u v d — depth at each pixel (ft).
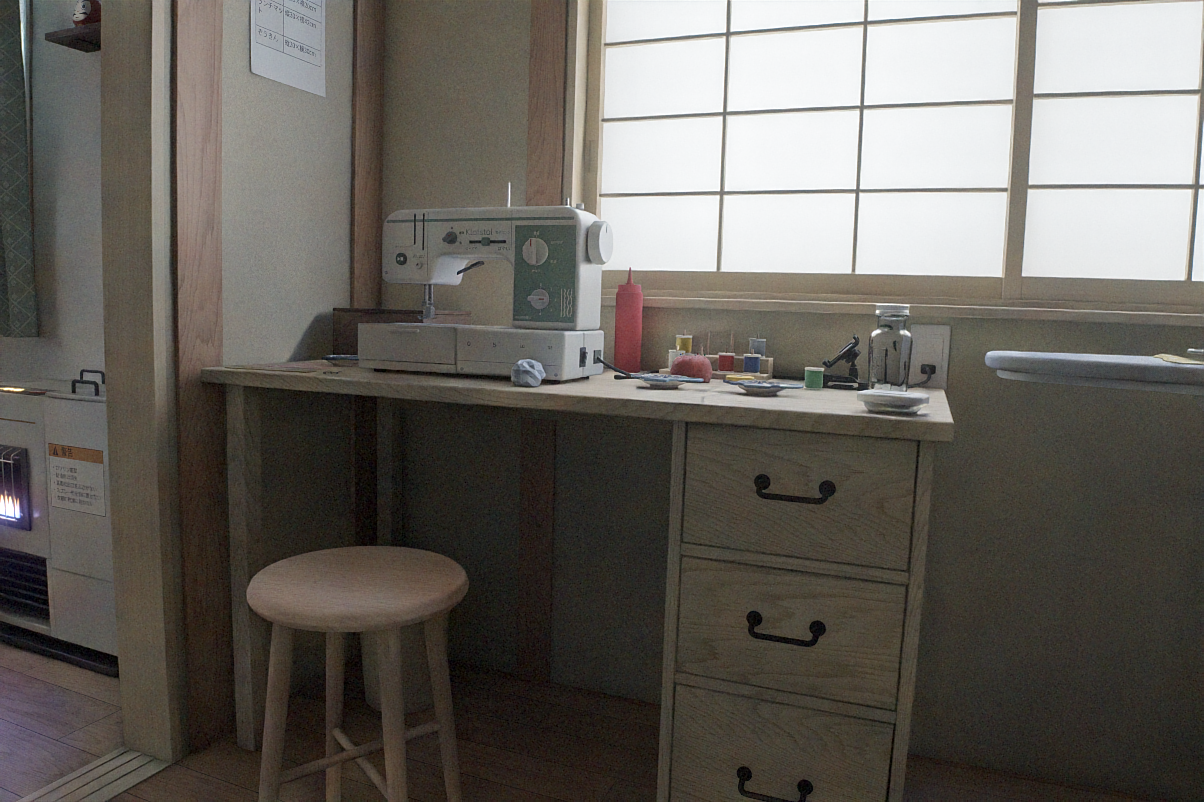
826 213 5.288
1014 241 4.715
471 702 5.699
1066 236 4.685
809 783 3.615
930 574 5.008
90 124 7.358
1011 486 4.794
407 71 6.055
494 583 6.168
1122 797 4.642
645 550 5.693
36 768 4.582
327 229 5.737
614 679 5.870
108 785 4.470
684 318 5.443
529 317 4.469
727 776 3.765
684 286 5.599
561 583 5.958
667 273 5.635
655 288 5.676
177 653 4.749
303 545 5.729
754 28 5.346
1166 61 4.409
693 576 3.740
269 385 4.479
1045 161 4.690
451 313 5.601
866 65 5.112
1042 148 4.689
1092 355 3.812
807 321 5.151
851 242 5.247
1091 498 4.638
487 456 6.091
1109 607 4.648
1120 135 4.532
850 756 3.545
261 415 5.276
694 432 3.678
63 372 7.781
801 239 5.361
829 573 3.517
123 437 4.616
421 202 6.108
